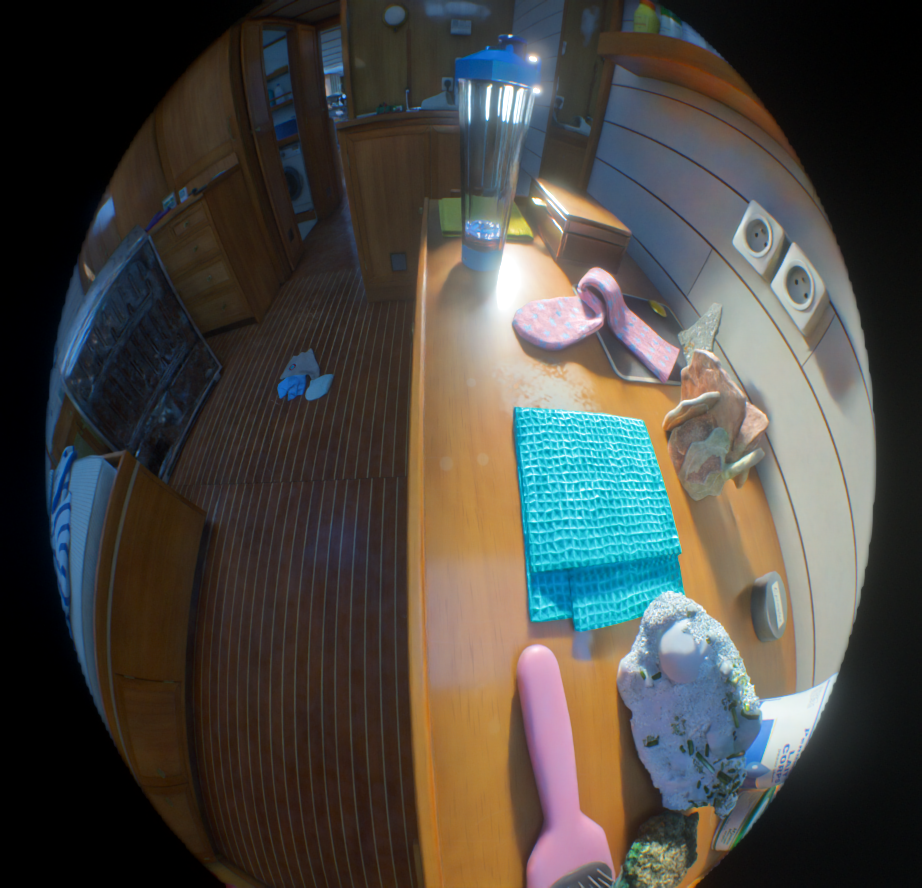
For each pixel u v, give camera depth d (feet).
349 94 2.758
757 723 0.164
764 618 0.411
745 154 0.377
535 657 0.425
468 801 0.342
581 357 0.858
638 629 0.488
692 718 0.280
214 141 2.325
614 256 1.125
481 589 0.528
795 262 0.321
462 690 0.440
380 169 3.127
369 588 2.749
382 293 4.886
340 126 2.450
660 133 0.830
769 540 0.572
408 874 1.358
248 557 2.734
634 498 0.595
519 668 0.429
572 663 0.463
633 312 1.036
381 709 2.210
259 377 4.051
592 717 0.412
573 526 0.559
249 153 3.023
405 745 2.067
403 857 1.467
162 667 1.428
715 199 0.668
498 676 0.454
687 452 0.627
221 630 2.284
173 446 3.076
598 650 0.473
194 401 3.478
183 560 2.156
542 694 0.392
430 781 0.319
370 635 2.532
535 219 1.341
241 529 2.876
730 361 0.819
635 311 1.043
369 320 4.739
